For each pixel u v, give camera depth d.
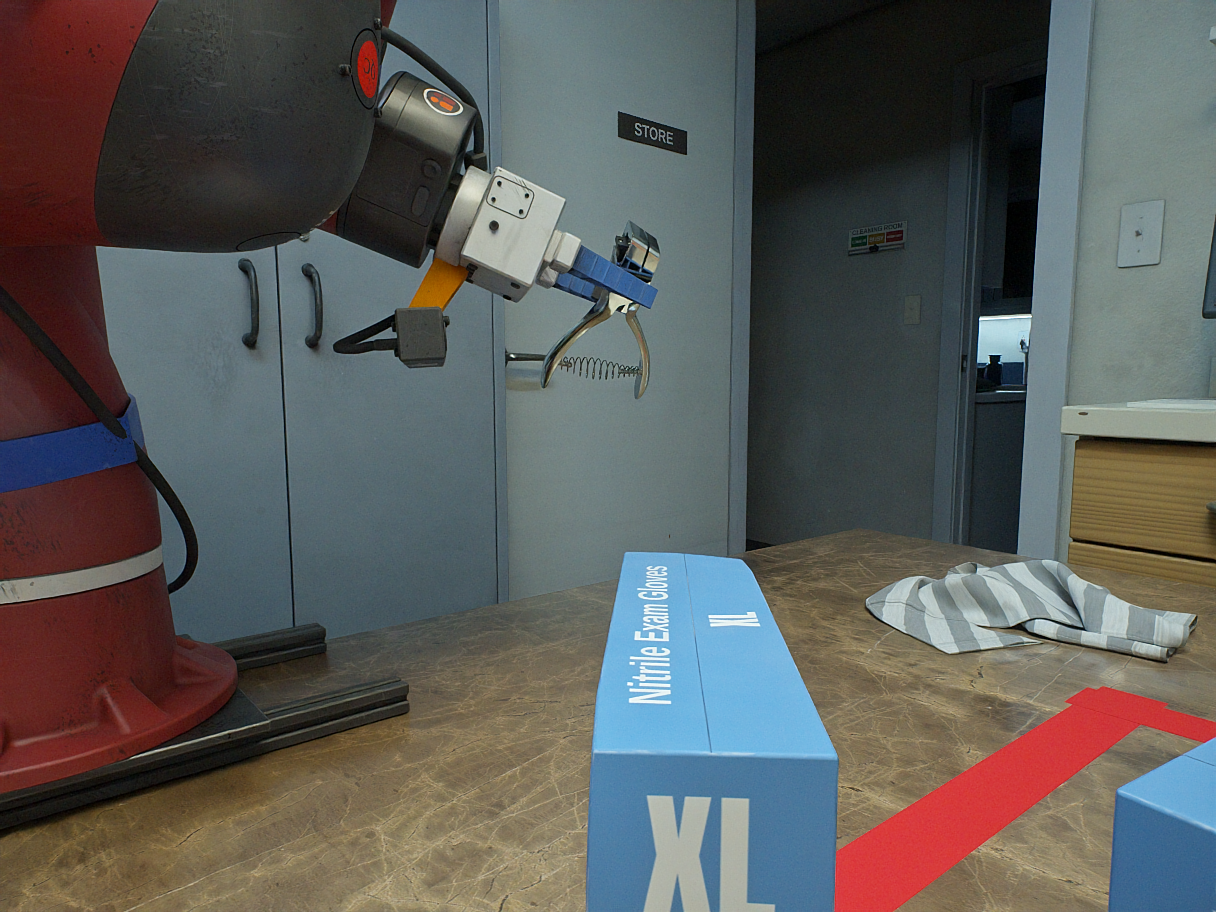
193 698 0.462
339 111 0.319
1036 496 1.687
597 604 0.775
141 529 0.457
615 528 2.094
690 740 0.218
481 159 0.515
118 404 0.451
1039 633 0.675
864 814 0.407
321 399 1.297
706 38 2.168
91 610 0.427
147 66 0.280
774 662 0.276
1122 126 1.533
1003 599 0.706
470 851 0.376
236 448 1.225
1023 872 0.361
